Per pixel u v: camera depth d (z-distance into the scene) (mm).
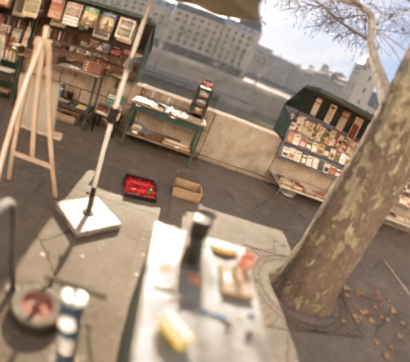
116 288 2169
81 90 4914
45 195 2822
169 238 1657
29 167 3132
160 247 1556
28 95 2271
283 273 2839
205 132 5289
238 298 1409
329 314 2701
